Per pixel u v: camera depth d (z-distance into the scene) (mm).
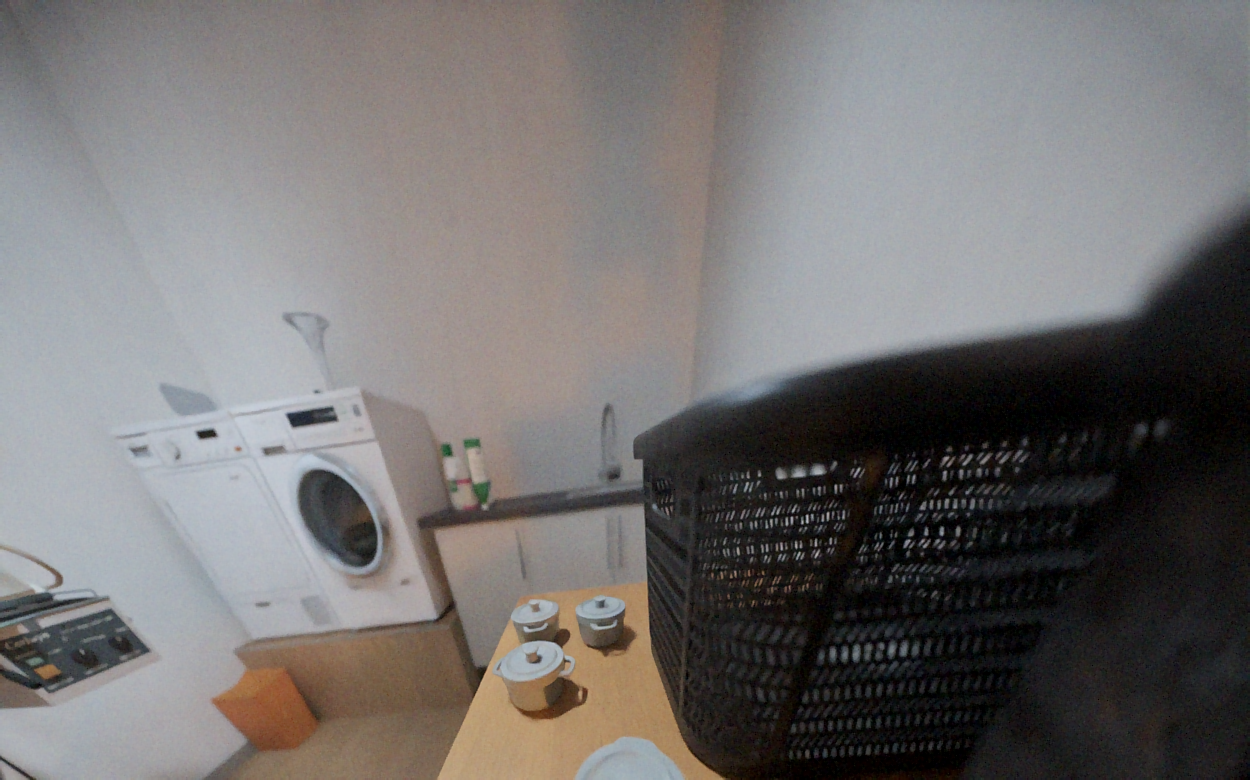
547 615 543
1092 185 359
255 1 1083
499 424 1709
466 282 1433
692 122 1218
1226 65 284
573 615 683
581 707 420
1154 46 317
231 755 1593
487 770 348
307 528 1336
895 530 157
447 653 1654
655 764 252
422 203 1314
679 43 1132
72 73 1150
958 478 144
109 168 1260
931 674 213
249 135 1223
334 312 1479
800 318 826
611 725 384
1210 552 50
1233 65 281
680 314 1494
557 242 1373
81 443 1178
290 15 1097
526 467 1816
